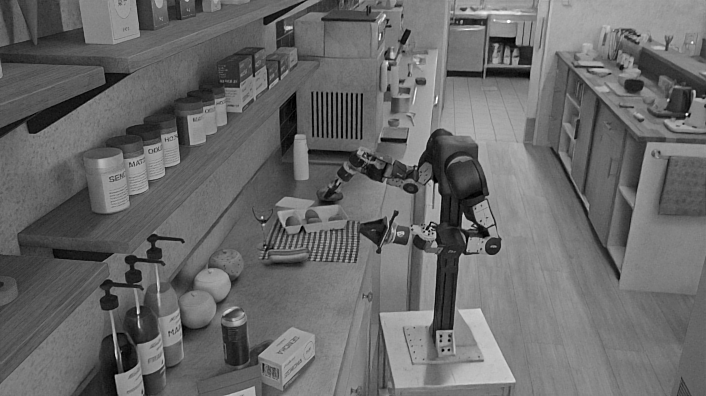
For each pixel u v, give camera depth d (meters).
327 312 1.666
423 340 2.259
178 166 1.360
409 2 5.671
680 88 3.508
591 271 3.728
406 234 1.797
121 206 1.132
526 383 2.781
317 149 2.854
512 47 8.905
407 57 5.284
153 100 1.525
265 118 1.788
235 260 1.795
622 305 3.382
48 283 0.897
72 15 1.171
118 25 1.016
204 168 1.350
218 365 1.456
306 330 1.589
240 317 1.388
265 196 2.413
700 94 3.843
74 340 1.243
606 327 3.188
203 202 1.899
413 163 2.781
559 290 3.522
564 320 3.244
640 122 3.438
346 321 1.628
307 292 1.760
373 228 1.783
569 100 5.308
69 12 1.161
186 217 1.774
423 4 5.661
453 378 2.079
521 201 4.720
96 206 1.120
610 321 3.239
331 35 2.646
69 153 1.188
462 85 8.473
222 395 1.139
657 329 3.175
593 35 5.563
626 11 5.452
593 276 3.672
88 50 0.952
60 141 1.157
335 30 2.636
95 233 1.050
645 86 4.293
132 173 1.182
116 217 1.110
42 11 1.083
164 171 1.296
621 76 4.204
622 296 3.468
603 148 3.962
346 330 1.590
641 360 2.939
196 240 1.861
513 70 9.391
